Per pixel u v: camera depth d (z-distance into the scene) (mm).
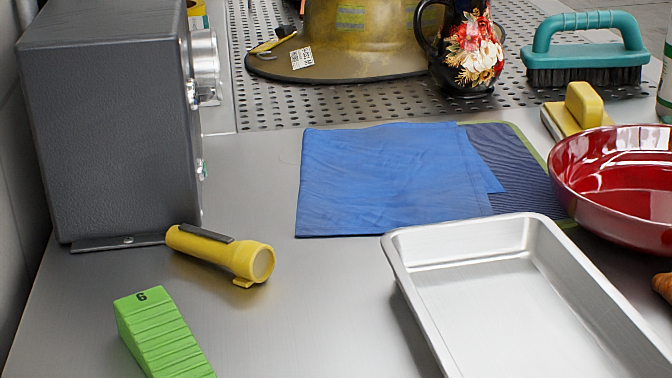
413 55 1114
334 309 617
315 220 740
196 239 677
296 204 776
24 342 594
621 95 1009
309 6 1143
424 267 657
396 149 863
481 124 929
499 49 1004
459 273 649
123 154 689
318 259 684
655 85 1037
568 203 680
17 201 738
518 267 654
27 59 642
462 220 661
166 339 558
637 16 4705
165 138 688
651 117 940
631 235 637
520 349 559
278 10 1464
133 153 690
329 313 613
